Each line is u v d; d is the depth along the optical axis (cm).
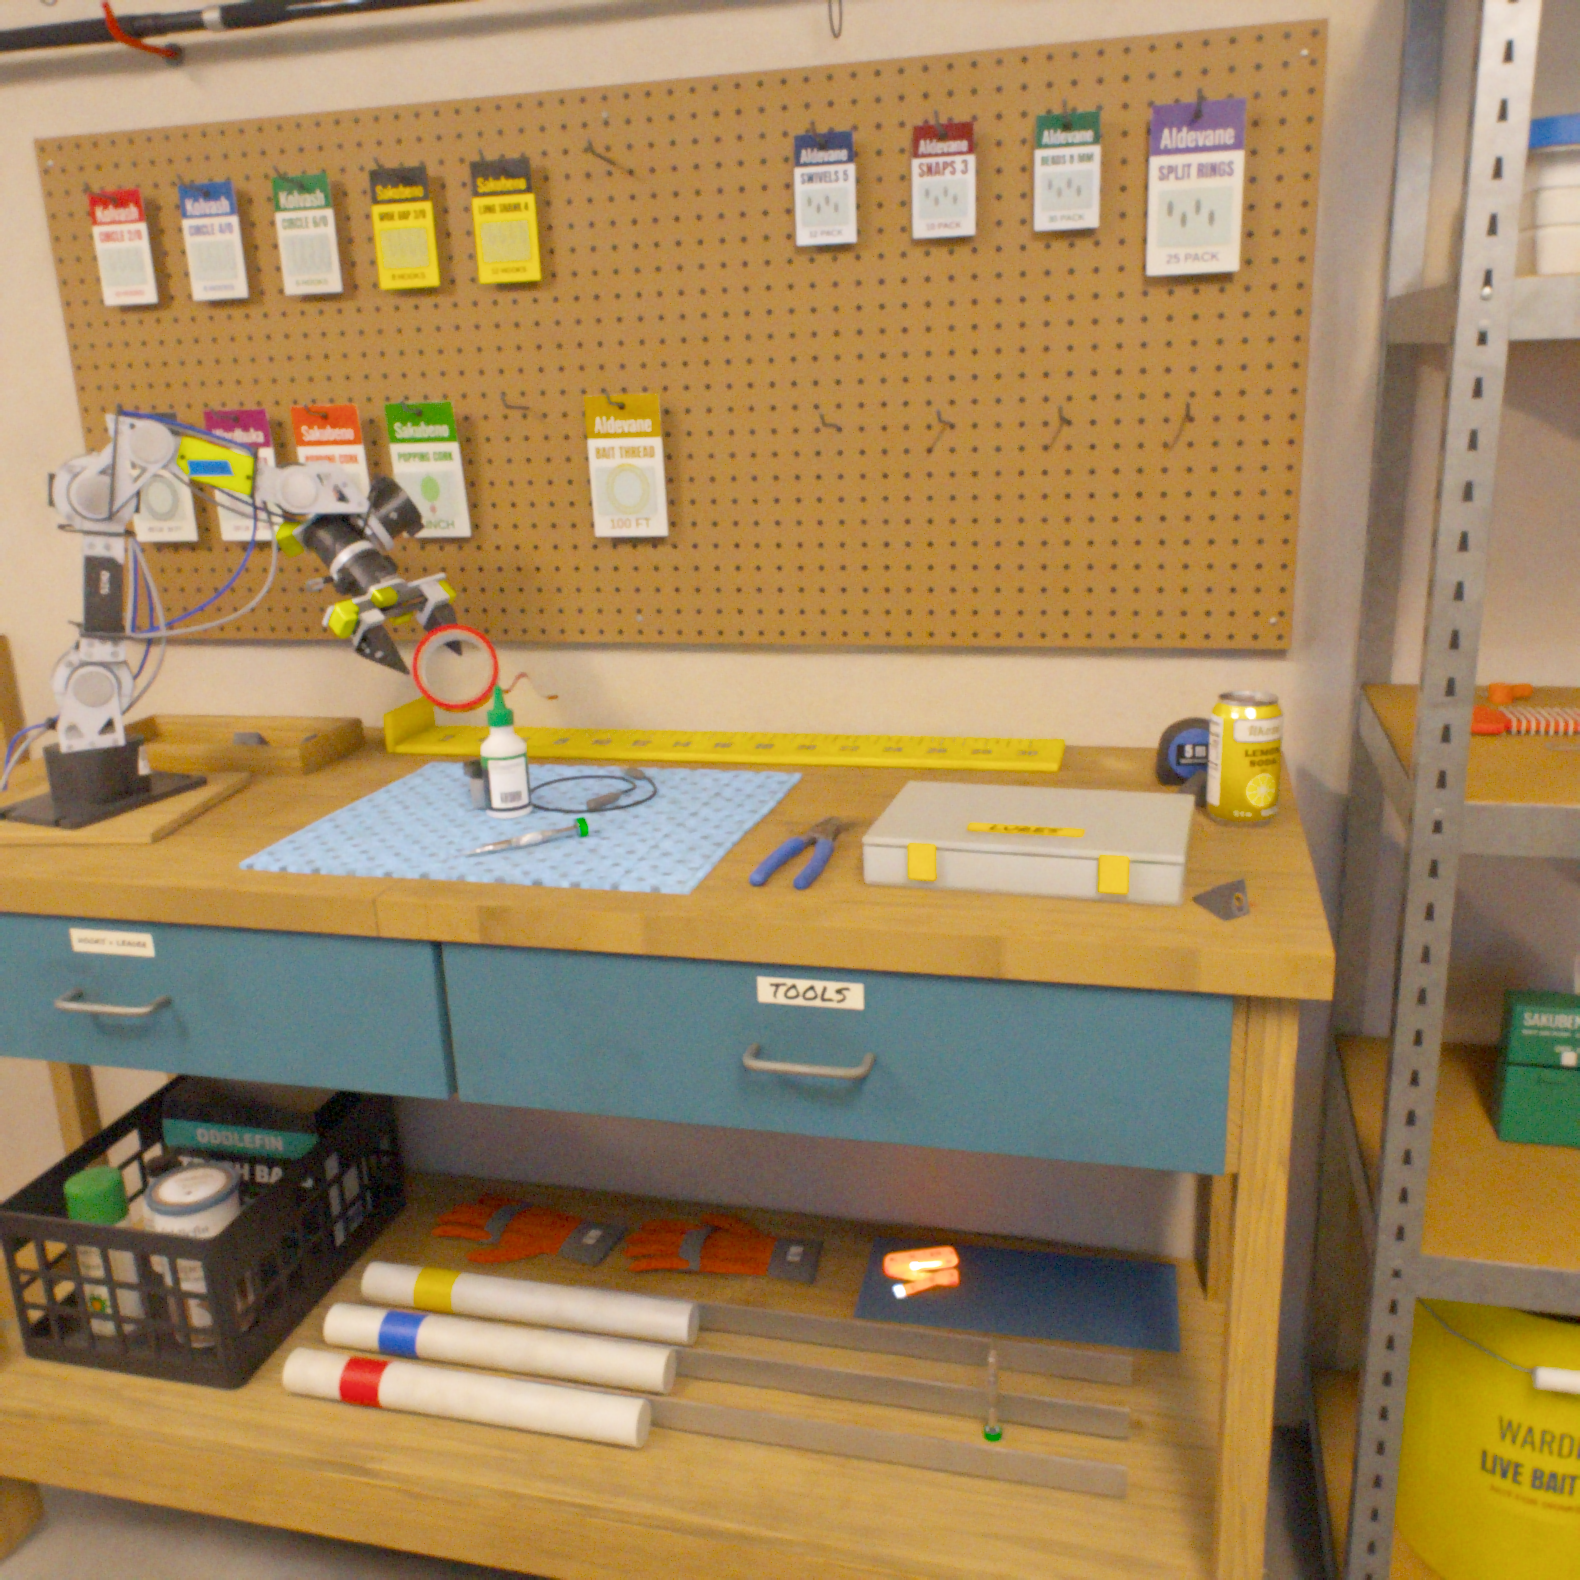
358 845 142.7
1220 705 136.9
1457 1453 146.3
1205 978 111.9
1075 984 115.8
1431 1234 132.3
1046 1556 139.1
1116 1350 167.3
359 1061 135.9
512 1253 188.4
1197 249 147.8
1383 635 157.9
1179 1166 117.9
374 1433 159.0
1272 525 155.6
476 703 158.4
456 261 170.1
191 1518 180.4
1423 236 146.3
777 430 166.1
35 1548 176.7
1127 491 158.3
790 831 142.9
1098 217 149.5
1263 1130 117.3
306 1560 173.2
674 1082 127.8
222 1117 189.1
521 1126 205.6
